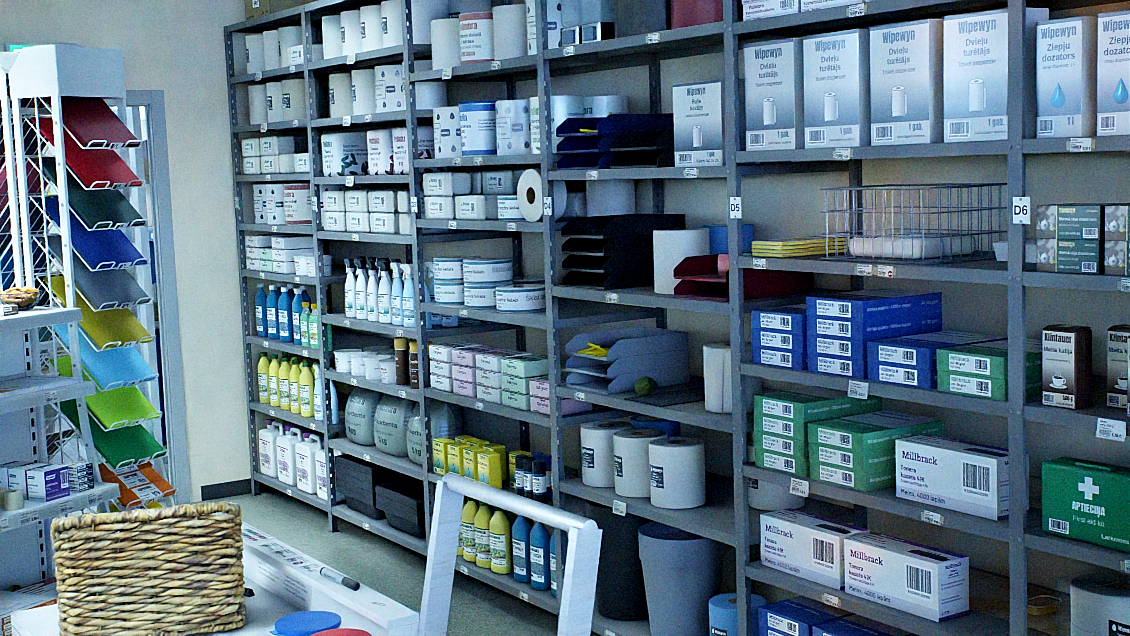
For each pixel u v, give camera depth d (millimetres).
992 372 3409
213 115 7434
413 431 6093
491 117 5444
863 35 3705
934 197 4140
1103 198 3672
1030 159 3849
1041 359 3443
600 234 4958
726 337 4983
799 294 4383
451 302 5697
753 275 4279
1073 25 3151
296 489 7178
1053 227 3233
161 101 7271
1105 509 3193
